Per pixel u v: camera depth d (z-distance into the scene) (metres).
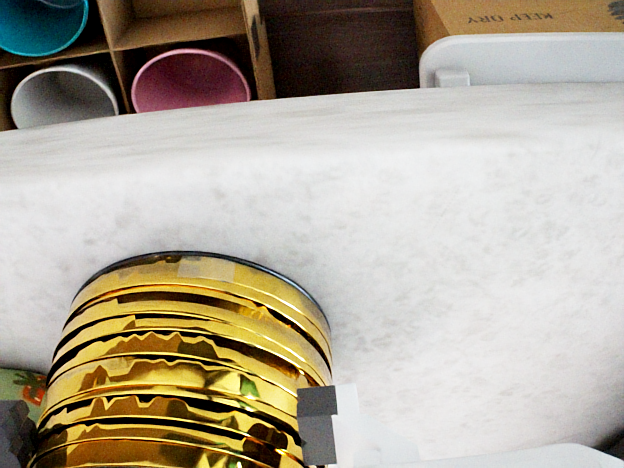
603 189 0.203
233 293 0.208
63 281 0.231
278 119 0.213
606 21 0.603
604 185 0.202
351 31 0.911
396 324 0.244
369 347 0.253
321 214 0.211
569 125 0.196
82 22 0.754
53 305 0.239
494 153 0.196
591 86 0.216
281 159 0.200
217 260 0.217
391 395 0.273
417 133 0.199
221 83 0.947
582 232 0.215
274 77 0.961
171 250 0.221
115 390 0.177
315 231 0.215
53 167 0.207
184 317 0.196
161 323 0.193
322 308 0.239
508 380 0.268
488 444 0.301
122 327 0.194
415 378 0.266
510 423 0.289
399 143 0.198
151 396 0.175
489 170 0.199
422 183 0.203
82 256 0.223
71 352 0.199
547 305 0.238
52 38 0.801
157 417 0.169
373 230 0.215
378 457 0.145
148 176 0.203
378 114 0.210
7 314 0.243
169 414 0.170
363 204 0.208
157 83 0.885
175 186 0.204
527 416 0.286
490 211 0.209
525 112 0.203
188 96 0.930
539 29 0.598
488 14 0.644
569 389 0.273
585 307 0.239
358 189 0.204
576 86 0.217
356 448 0.158
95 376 0.183
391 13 0.892
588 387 0.273
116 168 0.204
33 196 0.206
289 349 0.203
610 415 0.288
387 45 0.925
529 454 0.129
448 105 0.211
